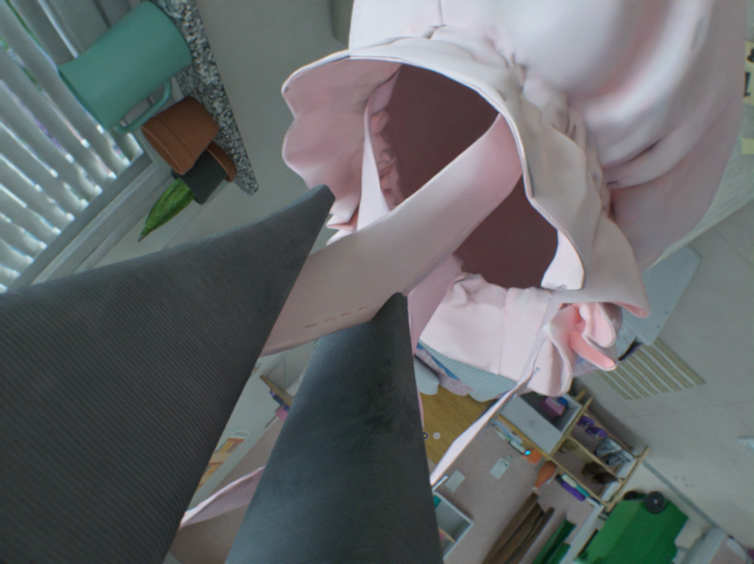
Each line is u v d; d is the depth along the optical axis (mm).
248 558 50
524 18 118
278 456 64
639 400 2694
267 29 674
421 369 2933
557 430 2962
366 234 83
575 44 116
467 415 3287
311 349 2580
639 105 123
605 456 3275
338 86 136
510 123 86
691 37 120
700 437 2466
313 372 77
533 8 117
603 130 129
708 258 1558
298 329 71
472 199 96
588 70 120
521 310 192
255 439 3099
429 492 56
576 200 96
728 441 2275
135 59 471
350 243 81
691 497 3148
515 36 119
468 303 202
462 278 205
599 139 131
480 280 206
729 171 462
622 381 2670
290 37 729
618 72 124
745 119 408
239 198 950
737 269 1488
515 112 88
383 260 83
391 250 84
